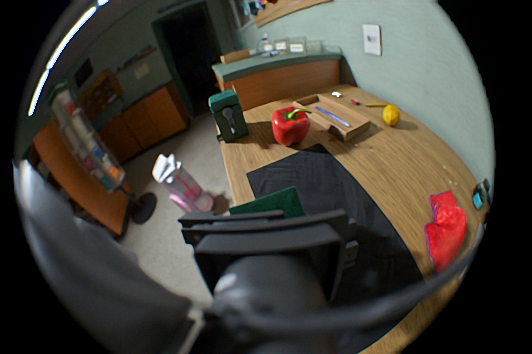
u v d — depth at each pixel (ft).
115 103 6.339
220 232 0.278
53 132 1.210
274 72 1.586
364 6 0.694
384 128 0.901
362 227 0.502
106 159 2.881
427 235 0.285
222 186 4.241
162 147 7.298
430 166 0.513
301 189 0.746
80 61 3.101
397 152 0.706
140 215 3.892
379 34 0.804
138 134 6.628
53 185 1.700
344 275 0.386
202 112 9.462
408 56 0.642
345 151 0.853
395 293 0.213
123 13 2.899
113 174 2.984
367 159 0.755
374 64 1.155
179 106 7.321
